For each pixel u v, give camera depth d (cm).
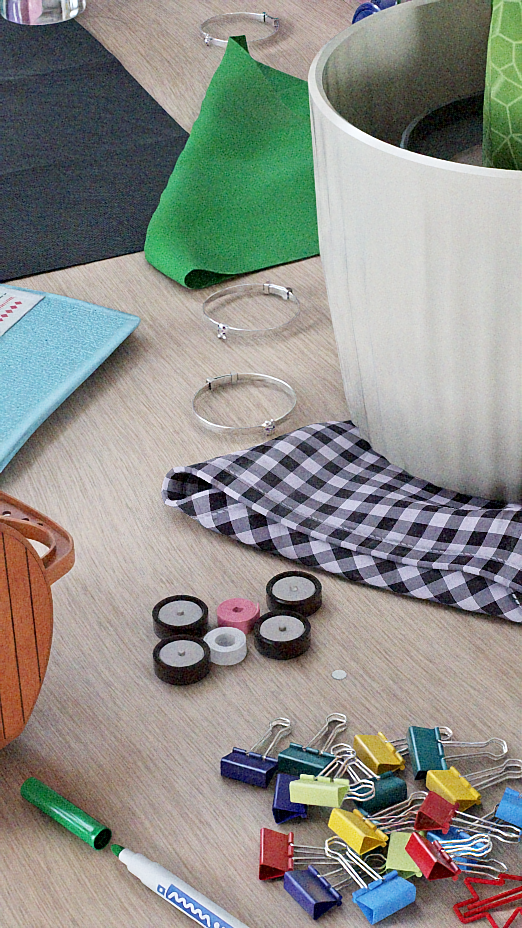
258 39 146.2
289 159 131.6
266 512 100.5
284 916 81.6
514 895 82.0
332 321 105.4
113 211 127.8
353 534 99.7
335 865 83.7
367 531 99.8
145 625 96.1
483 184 91.4
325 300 118.7
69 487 105.0
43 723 91.0
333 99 103.1
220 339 115.7
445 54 108.4
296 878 82.0
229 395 111.2
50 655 94.6
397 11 105.9
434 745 87.8
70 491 104.7
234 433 107.8
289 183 128.3
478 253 93.4
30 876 83.7
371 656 93.8
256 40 146.1
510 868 83.2
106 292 120.2
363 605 96.7
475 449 99.9
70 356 112.5
